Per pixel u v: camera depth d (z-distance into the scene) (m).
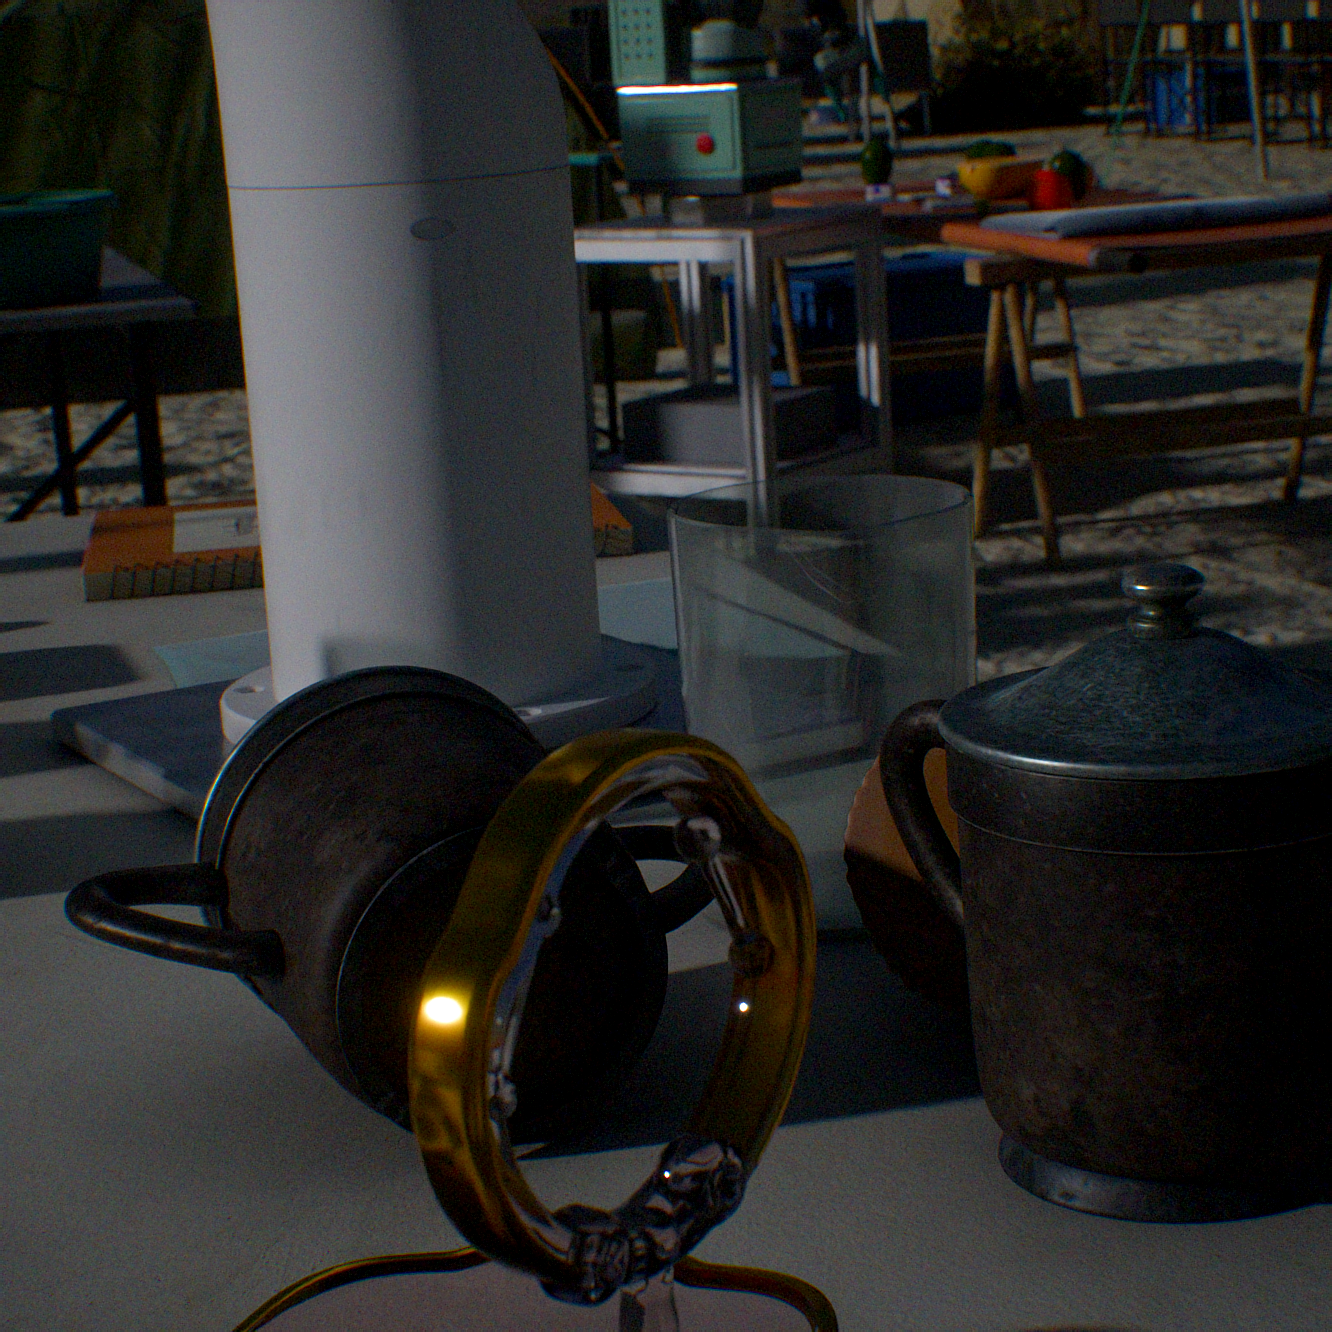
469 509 0.795
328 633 0.807
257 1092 0.589
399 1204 0.530
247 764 0.588
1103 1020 0.492
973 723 0.509
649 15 5.056
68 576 1.163
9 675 0.989
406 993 0.538
